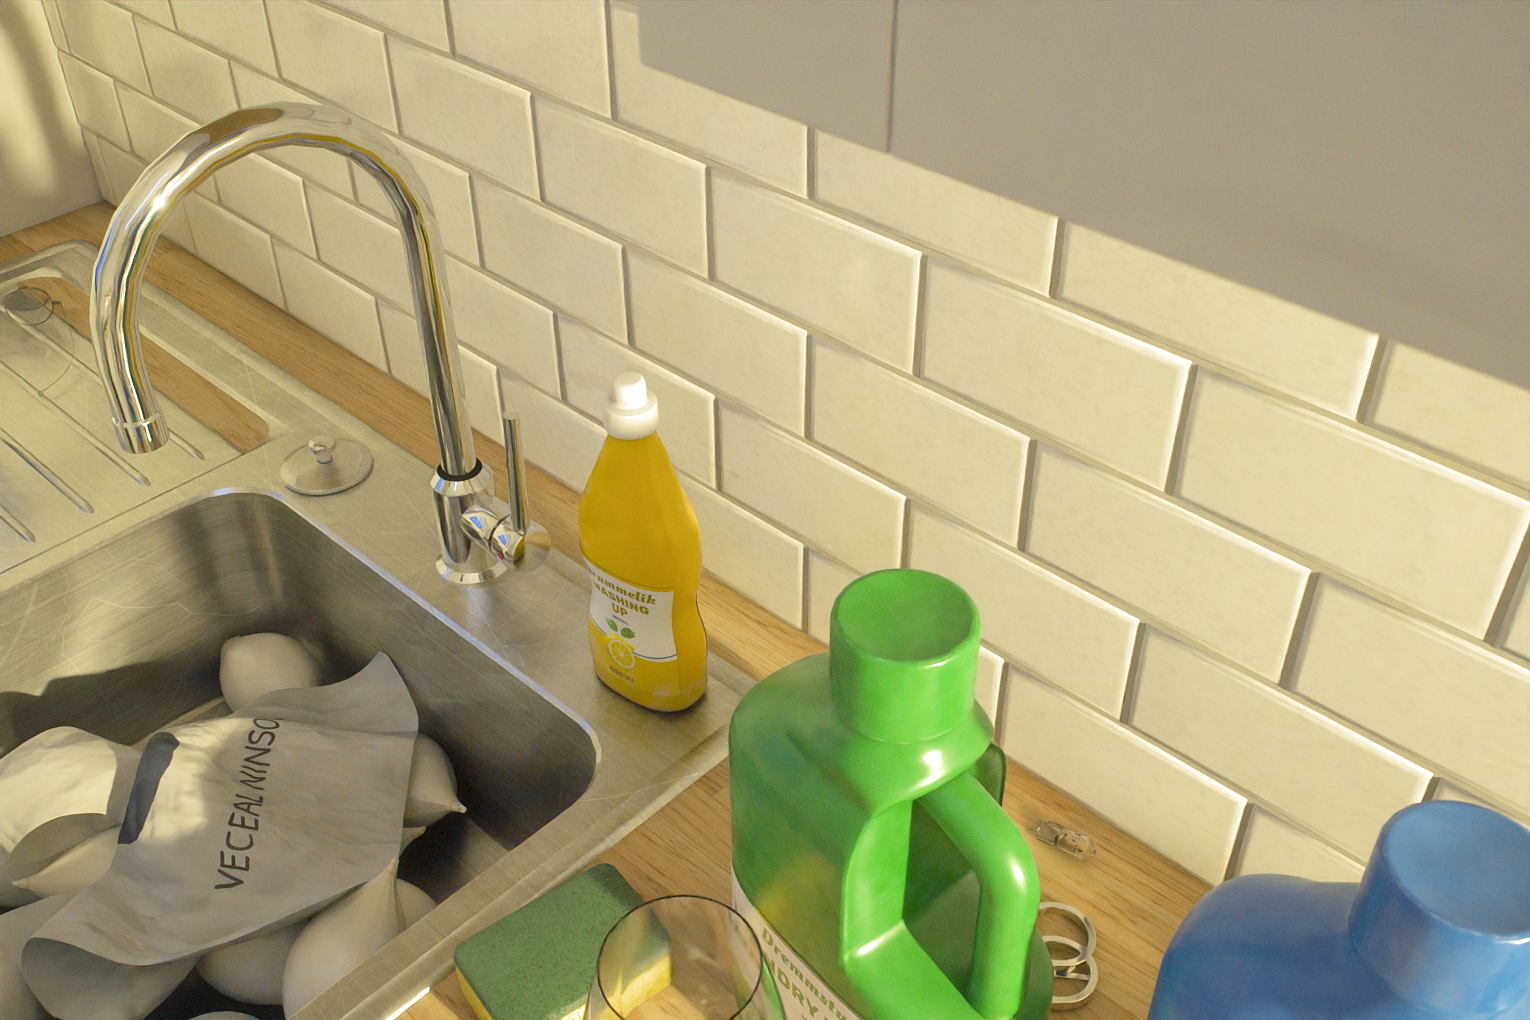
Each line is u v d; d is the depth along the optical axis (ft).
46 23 4.521
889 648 1.793
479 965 2.419
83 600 3.461
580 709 3.009
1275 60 0.730
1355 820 2.339
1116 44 0.787
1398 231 0.726
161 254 4.579
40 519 3.556
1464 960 1.486
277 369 4.025
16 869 3.197
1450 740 2.145
